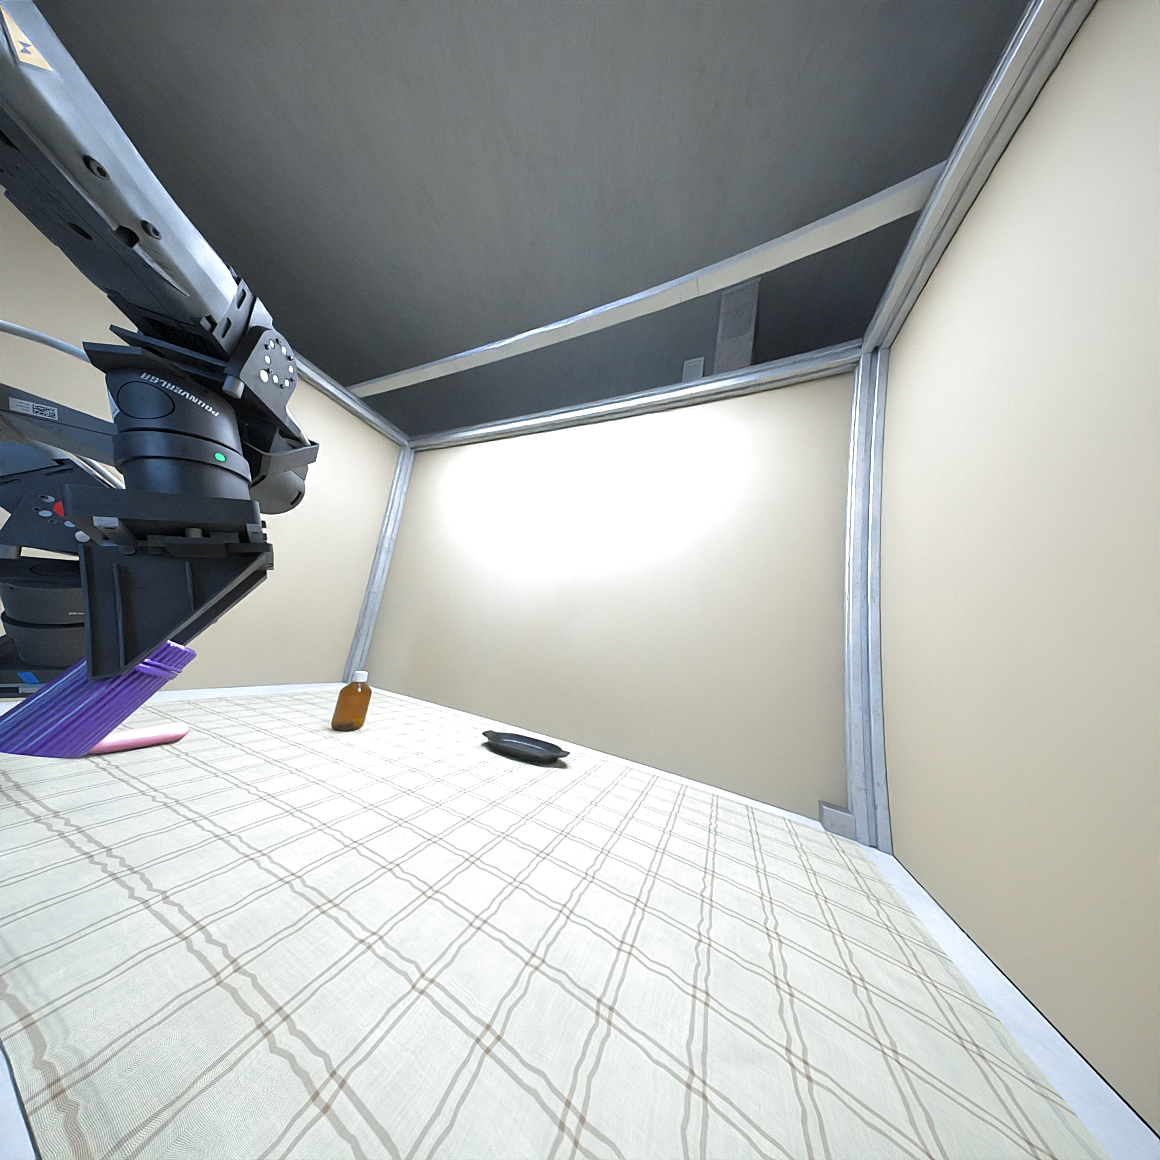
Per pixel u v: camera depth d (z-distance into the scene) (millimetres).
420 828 411
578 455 1040
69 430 242
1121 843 277
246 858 341
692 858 439
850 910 408
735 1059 238
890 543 615
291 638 1079
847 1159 212
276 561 1034
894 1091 248
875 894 451
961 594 428
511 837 418
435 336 1408
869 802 598
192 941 265
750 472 816
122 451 248
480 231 1041
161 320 260
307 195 1056
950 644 442
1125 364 297
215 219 1181
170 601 240
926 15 704
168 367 259
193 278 247
